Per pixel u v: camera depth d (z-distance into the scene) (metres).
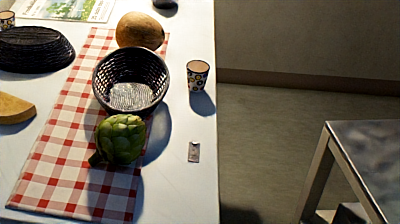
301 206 1.274
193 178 0.787
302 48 1.960
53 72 1.082
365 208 0.947
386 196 0.918
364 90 2.010
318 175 1.176
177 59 1.091
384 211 0.890
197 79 0.953
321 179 1.185
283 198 1.596
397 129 1.069
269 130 1.878
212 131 0.880
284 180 1.660
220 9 1.941
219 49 2.058
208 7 1.295
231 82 2.147
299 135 1.842
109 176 0.801
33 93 1.020
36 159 0.846
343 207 1.183
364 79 1.979
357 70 1.962
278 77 2.072
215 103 0.949
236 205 1.585
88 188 0.782
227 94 2.089
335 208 1.547
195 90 0.977
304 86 2.069
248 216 1.545
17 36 1.118
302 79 2.050
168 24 1.232
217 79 2.156
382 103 1.965
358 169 0.979
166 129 0.893
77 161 0.836
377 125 1.084
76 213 0.740
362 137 1.056
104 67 1.080
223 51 2.059
